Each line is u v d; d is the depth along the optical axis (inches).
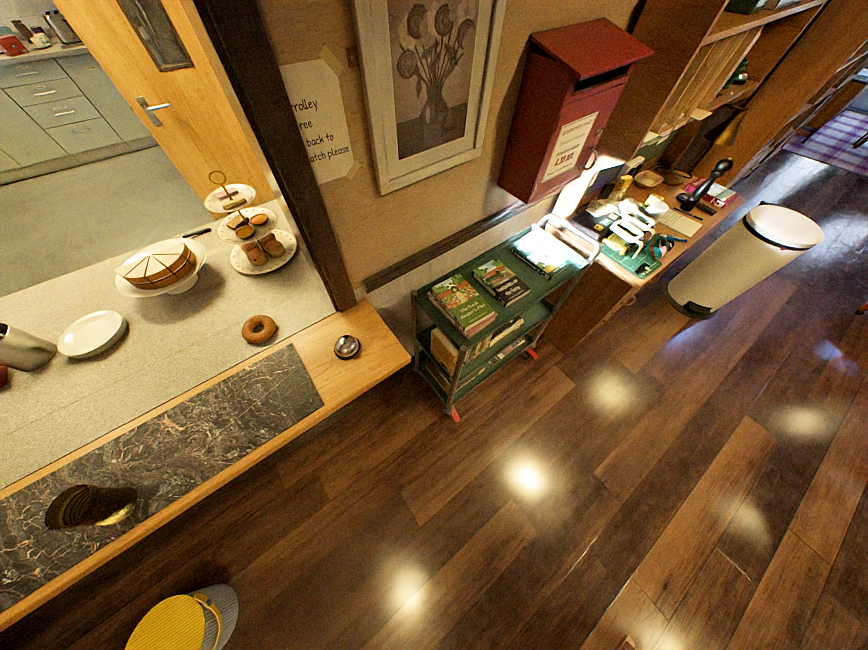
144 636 38.89
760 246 63.05
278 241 43.97
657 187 65.34
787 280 89.15
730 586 49.39
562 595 48.63
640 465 59.84
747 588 49.26
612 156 42.72
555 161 34.92
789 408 66.73
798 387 69.62
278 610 47.40
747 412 66.15
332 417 61.31
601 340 76.67
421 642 45.47
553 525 54.04
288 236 46.26
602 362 73.05
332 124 22.52
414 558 51.23
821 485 57.99
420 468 59.28
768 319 80.83
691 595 48.72
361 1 17.91
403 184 29.73
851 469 59.66
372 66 20.71
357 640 45.55
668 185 65.83
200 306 39.04
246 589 48.81
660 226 57.59
